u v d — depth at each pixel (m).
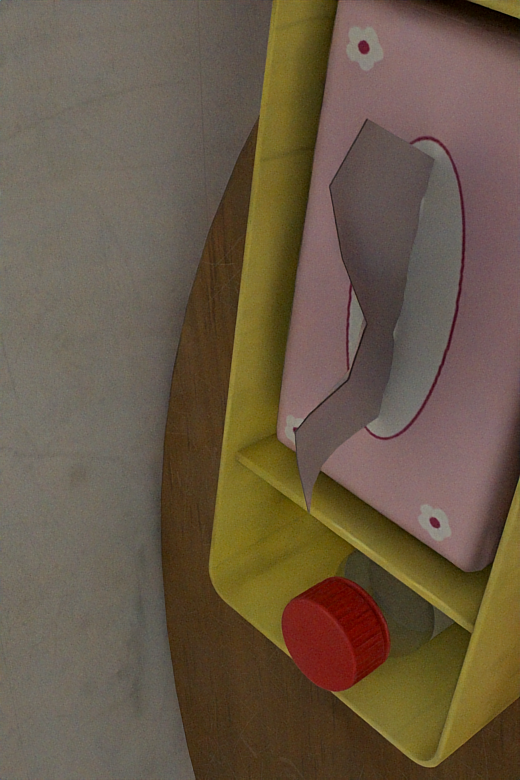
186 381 0.576
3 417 0.576
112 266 0.599
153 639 0.695
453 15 0.319
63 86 0.551
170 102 0.598
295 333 0.403
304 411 0.413
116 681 0.682
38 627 0.629
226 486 0.453
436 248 0.344
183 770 0.746
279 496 0.486
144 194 0.601
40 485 0.604
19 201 0.550
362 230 0.331
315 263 0.384
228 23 0.611
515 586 0.374
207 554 0.614
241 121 0.635
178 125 0.605
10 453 0.585
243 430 0.443
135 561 0.667
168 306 0.633
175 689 0.720
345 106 0.351
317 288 0.387
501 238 0.325
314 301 0.390
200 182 0.626
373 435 0.391
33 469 0.598
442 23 0.320
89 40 0.554
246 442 0.448
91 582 0.647
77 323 0.593
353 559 0.455
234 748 0.661
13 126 0.537
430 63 0.323
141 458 0.649
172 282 0.631
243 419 0.439
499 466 0.358
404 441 0.381
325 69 0.375
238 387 0.427
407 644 0.465
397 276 0.353
